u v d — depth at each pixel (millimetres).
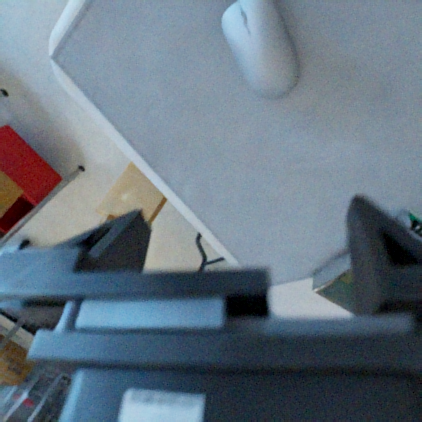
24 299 90
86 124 1434
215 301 78
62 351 74
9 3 1166
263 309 84
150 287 81
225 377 68
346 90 334
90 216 1908
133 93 416
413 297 92
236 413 63
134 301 82
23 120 1540
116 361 71
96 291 83
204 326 75
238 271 80
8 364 2086
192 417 64
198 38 345
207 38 342
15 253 97
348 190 414
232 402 65
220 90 377
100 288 84
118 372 73
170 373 71
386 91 321
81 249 94
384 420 59
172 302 80
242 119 393
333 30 300
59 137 1542
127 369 73
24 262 94
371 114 342
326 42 309
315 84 339
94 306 84
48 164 1548
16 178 1378
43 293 86
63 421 68
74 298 86
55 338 77
